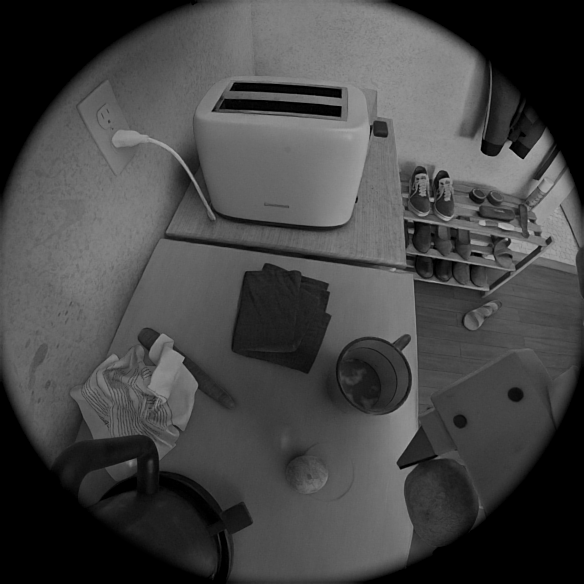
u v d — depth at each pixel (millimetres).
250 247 508
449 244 1175
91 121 286
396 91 857
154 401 334
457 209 1036
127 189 390
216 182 412
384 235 479
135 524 179
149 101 392
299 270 442
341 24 701
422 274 1344
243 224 487
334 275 438
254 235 476
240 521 249
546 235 1643
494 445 97
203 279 432
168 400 339
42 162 238
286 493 295
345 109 339
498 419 98
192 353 374
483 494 94
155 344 351
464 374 1208
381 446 320
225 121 325
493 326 1324
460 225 995
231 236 474
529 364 101
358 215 501
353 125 322
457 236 1206
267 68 861
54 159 253
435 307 1375
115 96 318
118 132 330
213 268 442
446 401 118
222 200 444
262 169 375
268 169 374
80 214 309
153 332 363
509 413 95
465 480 121
